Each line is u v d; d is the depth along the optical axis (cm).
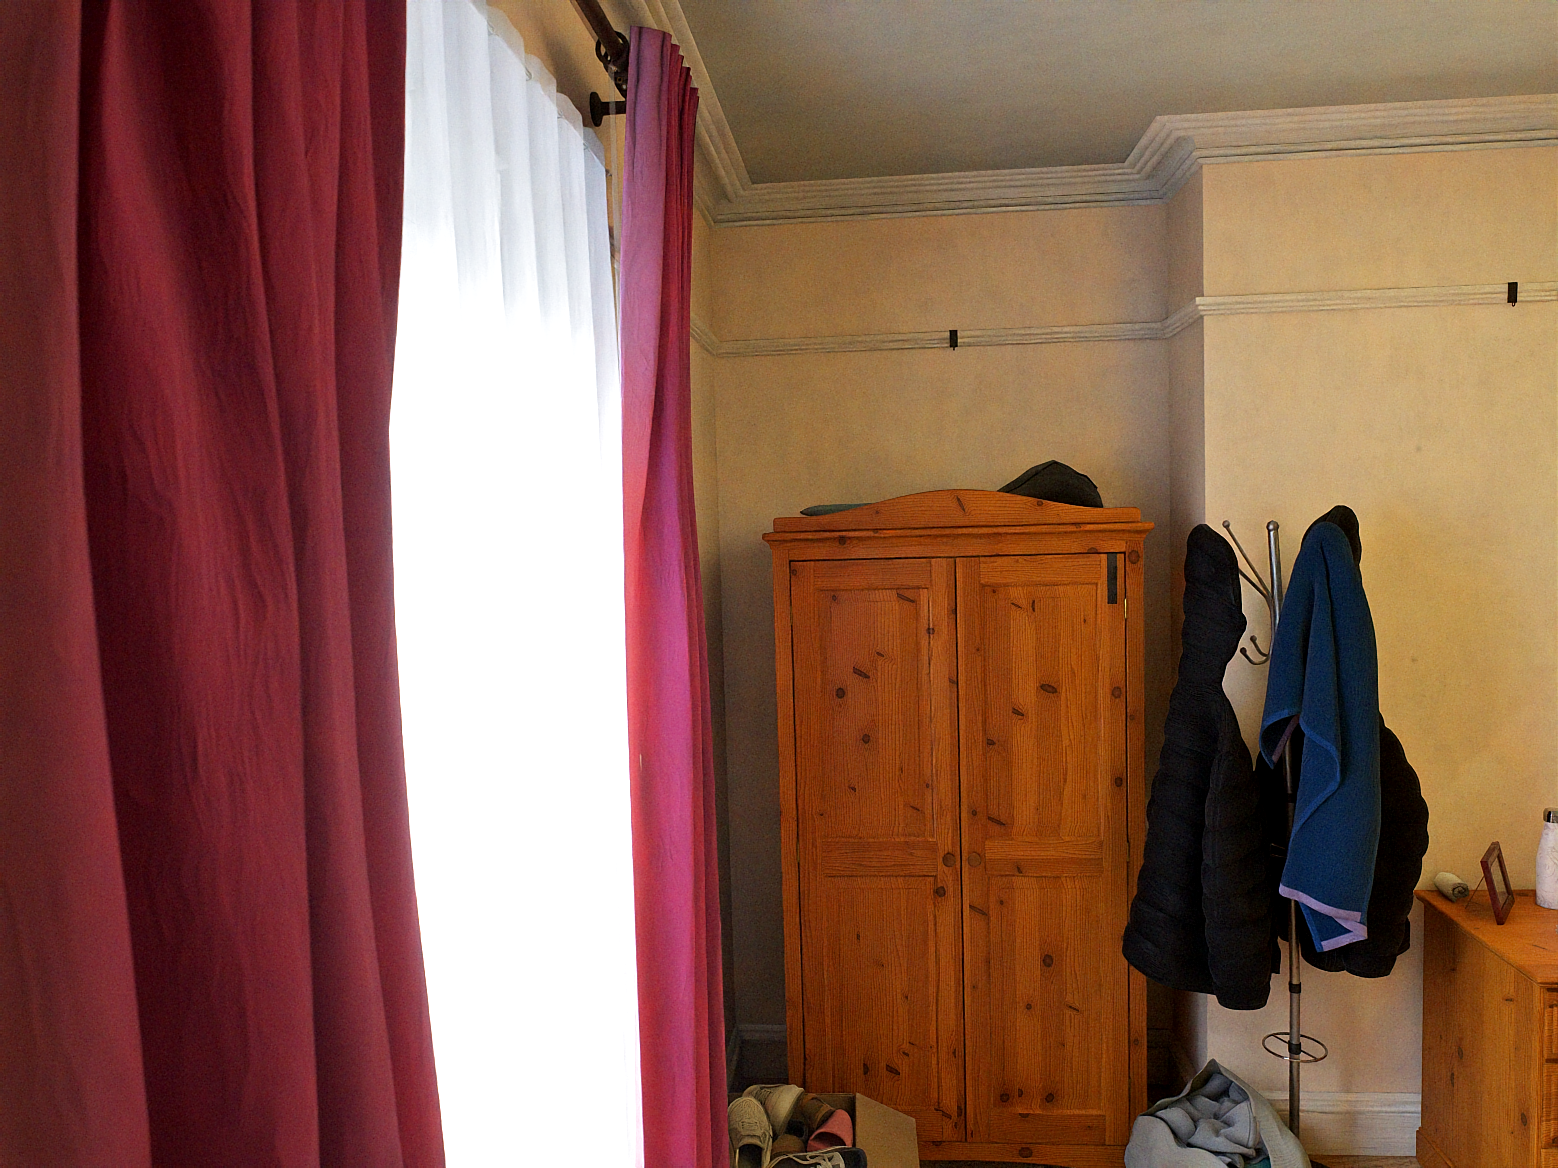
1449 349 286.2
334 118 71.5
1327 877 247.1
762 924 351.5
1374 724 245.6
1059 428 332.8
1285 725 260.2
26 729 46.1
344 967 66.0
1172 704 265.4
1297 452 291.4
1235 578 256.0
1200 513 299.1
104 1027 48.7
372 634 75.3
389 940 76.9
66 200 46.5
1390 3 215.2
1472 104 268.8
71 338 46.9
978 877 290.6
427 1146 79.3
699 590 196.5
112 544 55.0
